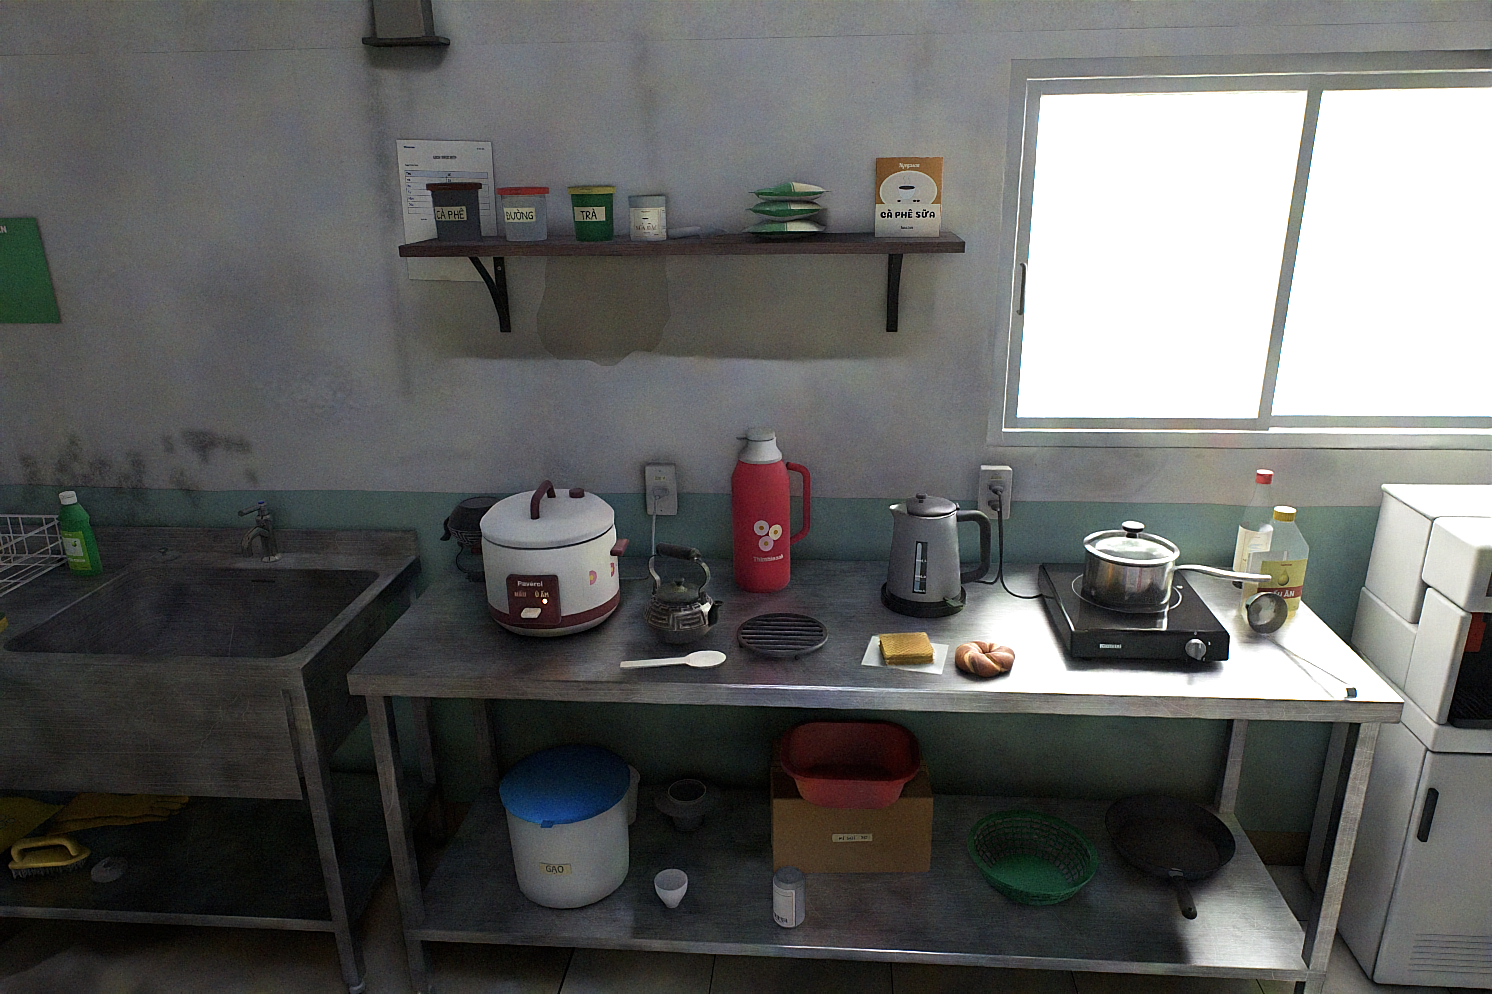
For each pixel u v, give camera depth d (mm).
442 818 2662
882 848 2242
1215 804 2476
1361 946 2231
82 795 2570
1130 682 1822
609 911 2165
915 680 1840
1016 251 2140
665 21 2029
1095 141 2064
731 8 2012
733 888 2227
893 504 2330
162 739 2006
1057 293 2170
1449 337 2164
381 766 1994
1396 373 2198
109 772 2043
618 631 2046
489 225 2187
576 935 2100
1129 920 2118
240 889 2247
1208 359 2192
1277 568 2002
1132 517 2297
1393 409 2224
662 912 2160
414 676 1883
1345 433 2207
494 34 2062
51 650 2154
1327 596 2324
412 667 1914
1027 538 2333
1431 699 1982
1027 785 2552
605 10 2032
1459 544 1899
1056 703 1798
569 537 1937
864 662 1905
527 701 2582
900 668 1881
